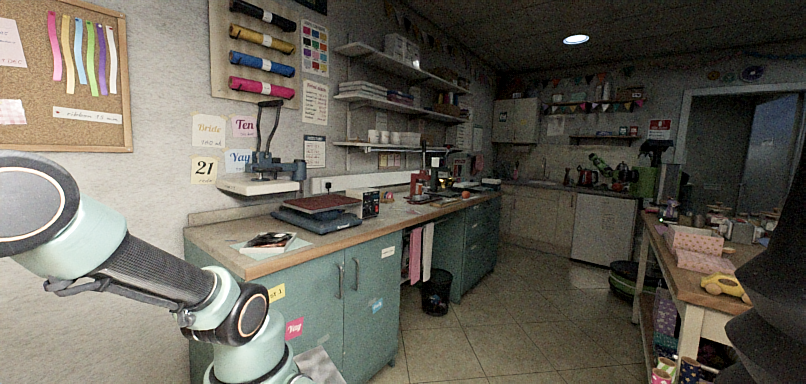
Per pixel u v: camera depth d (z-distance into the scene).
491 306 2.321
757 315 0.051
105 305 1.074
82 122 0.979
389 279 1.489
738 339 0.051
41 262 0.186
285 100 1.553
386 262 1.454
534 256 3.484
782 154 2.891
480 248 2.537
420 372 1.606
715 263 1.000
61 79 0.933
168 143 1.178
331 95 1.813
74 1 0.934
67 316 1.000
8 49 0.847
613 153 3.543
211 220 1.317
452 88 2.713
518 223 3.769
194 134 1.246
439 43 2.766
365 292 1.346
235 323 0.329
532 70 4.016
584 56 3.360
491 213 2.683
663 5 2.162
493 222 2.756
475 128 3.682
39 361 0.959
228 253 0.982
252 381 0.381
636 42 2.878
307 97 1.675
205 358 1.159
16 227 0.160
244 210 1.431
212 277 0.319
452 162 3.256
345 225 1.303
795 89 2.665
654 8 2.210
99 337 1.070
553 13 2.360
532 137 3.840
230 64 1.320
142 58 1.090
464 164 3.503
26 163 0.164
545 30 2.691
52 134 0.929
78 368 1.034
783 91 2.725
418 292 2.494
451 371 1.624
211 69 1.262
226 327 0.323
